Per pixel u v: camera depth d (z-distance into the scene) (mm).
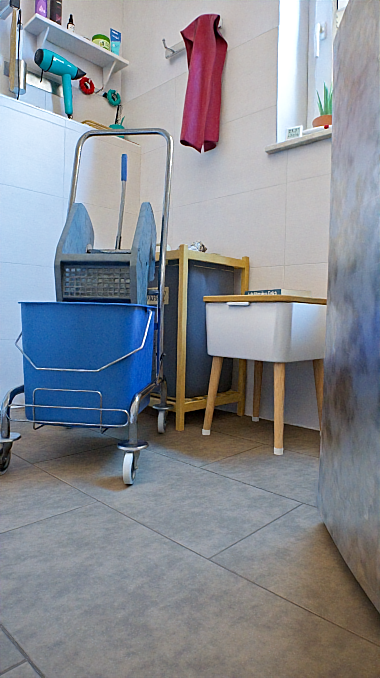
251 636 506
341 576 633
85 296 1207
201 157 1838
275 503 891
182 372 1437
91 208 1929
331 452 691
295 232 1539
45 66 1830
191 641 496
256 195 1650
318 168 1469
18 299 1711
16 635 494
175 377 1496
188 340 1485
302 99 1703
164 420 1411
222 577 627
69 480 987
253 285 1672
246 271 1659
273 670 454
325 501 716
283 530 775
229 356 1326
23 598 563
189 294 1480
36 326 1025
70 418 1028
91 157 1911
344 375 635
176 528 775
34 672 441
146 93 2073
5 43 1783
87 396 1022
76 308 988
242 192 1696
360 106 582
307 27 1706
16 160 1667
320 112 1572
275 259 1600
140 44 2111
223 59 1714
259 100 1625
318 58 1665
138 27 2119
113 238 2025
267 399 1642
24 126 1680
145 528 772
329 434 707
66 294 1238
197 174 1857
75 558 666
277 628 521
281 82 1589
